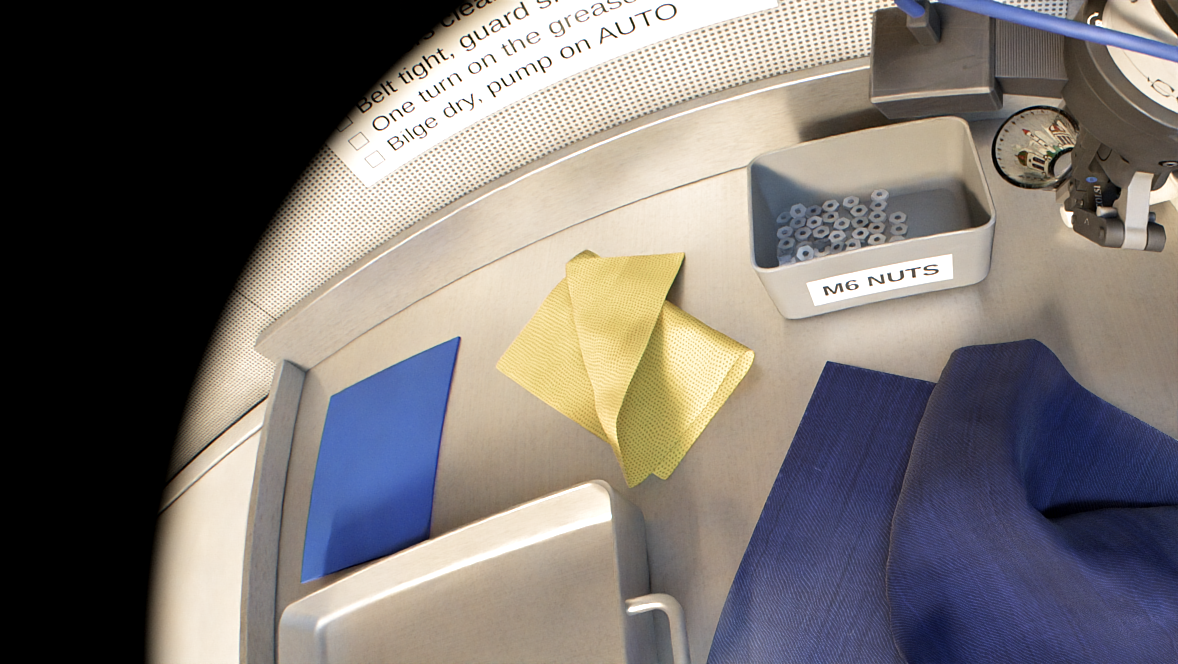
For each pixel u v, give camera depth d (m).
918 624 0.363
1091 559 0.332
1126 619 0.347
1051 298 0.403
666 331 0.387
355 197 0.286
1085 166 0.266
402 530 0.383
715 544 0.384
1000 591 0.372
